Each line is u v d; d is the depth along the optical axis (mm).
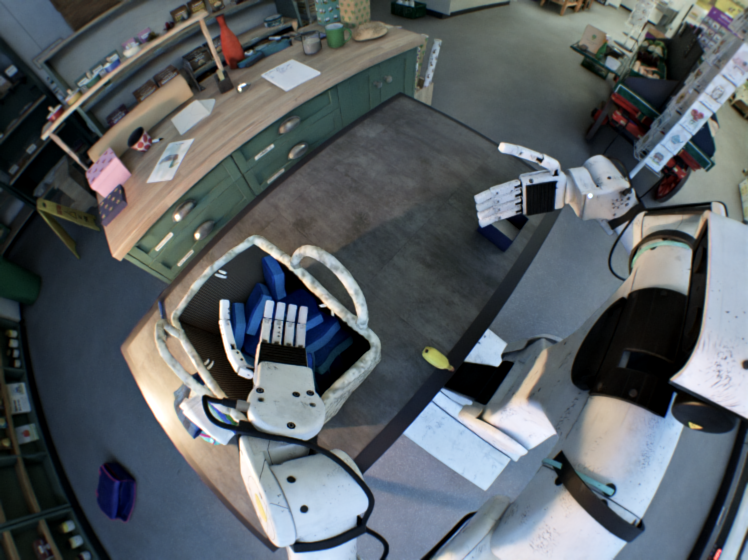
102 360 1343
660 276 187
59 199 1973
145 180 722
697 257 113
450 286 720
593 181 401
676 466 1004
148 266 812
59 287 1550
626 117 1416
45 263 1651
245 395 473
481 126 1991
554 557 115
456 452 893
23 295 1351
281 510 167
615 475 120
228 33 795
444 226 783
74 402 1207
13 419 882
